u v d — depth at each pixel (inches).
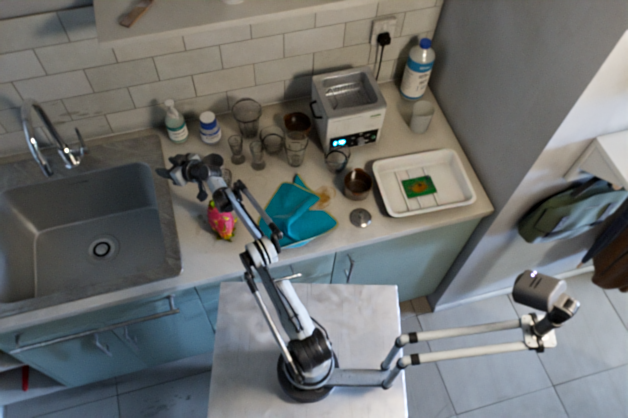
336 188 66.30
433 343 92.46
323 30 64.42
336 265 68.97
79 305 58.14
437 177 67.20
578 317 95.23
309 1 51.88
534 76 51.79
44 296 58.51
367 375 49.79
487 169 64.71
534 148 54.46
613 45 41.42
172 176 58.90
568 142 53.03
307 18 62.18
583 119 49.81
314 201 64.88
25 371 81.69
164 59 61.72
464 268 79.17
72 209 72.03
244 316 56.14
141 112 68.06
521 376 89.80
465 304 96.00
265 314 45.45
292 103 73.27
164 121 70.62
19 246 68.29
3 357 70.77
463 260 77.44
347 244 62.36
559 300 35.72
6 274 62.94
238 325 55.64
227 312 56.34
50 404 86.52
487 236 70.02
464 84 65.44
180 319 70.60
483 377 89.63
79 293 58.74
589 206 61.07
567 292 97.64
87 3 53.43
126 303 61.69
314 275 69.91
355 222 63.55
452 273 82.46
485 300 96.61
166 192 65.49
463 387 88.75
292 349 44.84
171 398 87.26
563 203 60.79
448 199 65.56
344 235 62.96
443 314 95.16
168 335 74.63
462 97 66.67
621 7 39.86
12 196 66.74
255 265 47.07
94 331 60.73
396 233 63.27
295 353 44.52
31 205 69.18
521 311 95.64
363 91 64.78
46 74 59.17
